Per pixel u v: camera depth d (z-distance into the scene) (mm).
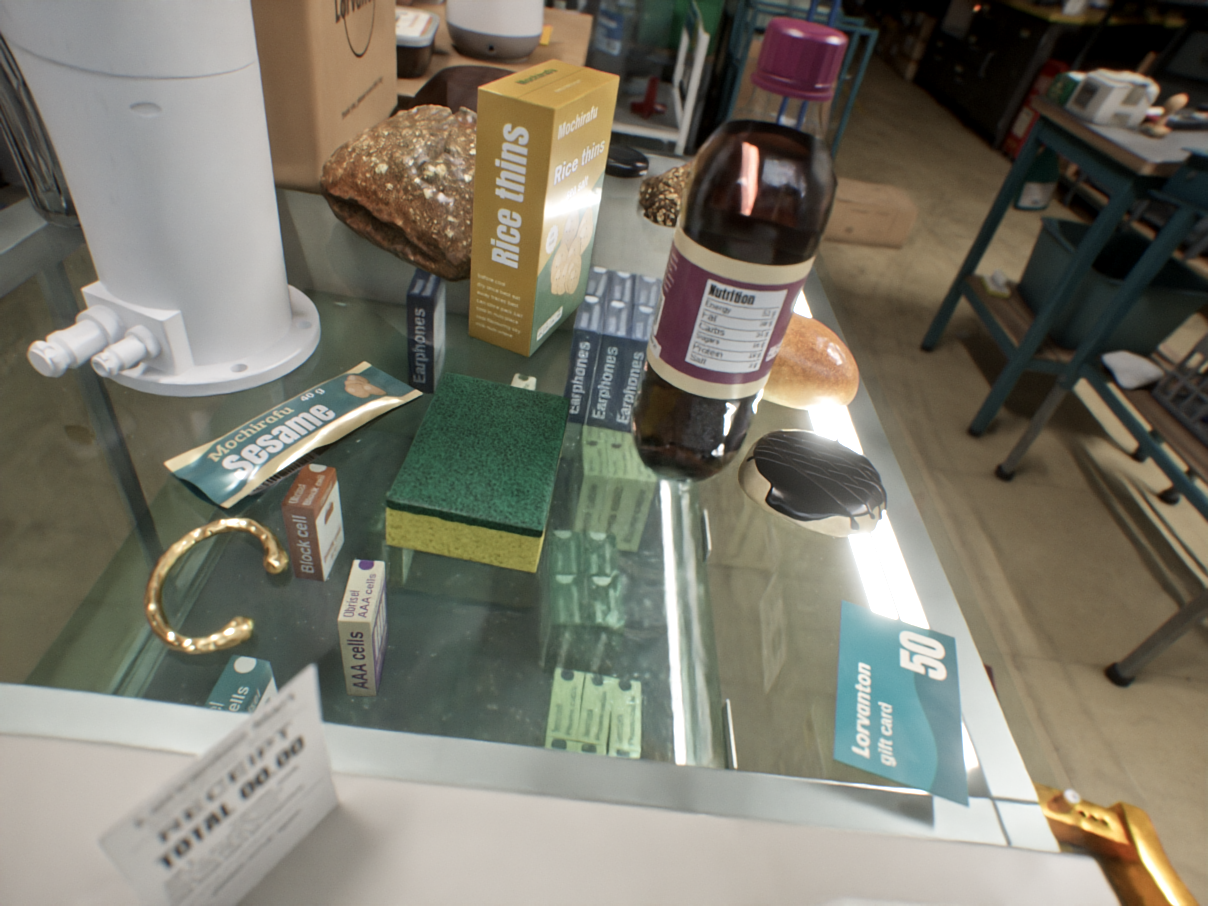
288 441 351
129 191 329
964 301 2824
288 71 542
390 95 753
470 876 235
